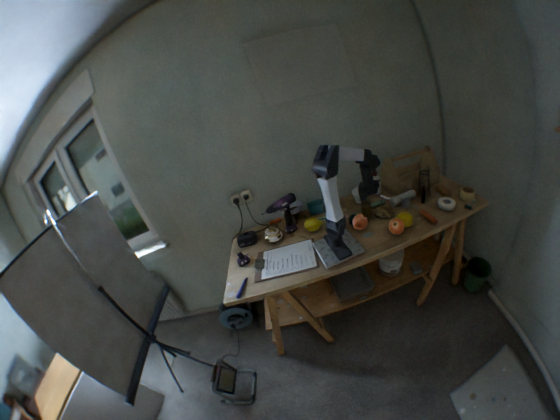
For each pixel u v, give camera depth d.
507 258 0.741
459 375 0.672
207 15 0.739
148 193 1.273
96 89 0.834
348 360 1.125
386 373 0.942
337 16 0.785
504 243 0.820
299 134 1.182
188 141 1.139
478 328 0.819
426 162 1.148
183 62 0.884
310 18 0.799
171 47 0.817
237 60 0.924
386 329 1.197
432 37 0.737
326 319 1.464
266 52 0.912
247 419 0.945
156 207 1.332
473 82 0.657
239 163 1.244
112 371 0.690
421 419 0.592
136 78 0.875
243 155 1.221
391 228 0.859
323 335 1.222
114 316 0.894
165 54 0.834
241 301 0.897
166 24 0.723
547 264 0.390
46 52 0.339
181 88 0.967
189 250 1.536
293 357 1.281
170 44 0.805
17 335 0.755
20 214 1.121
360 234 0.982
